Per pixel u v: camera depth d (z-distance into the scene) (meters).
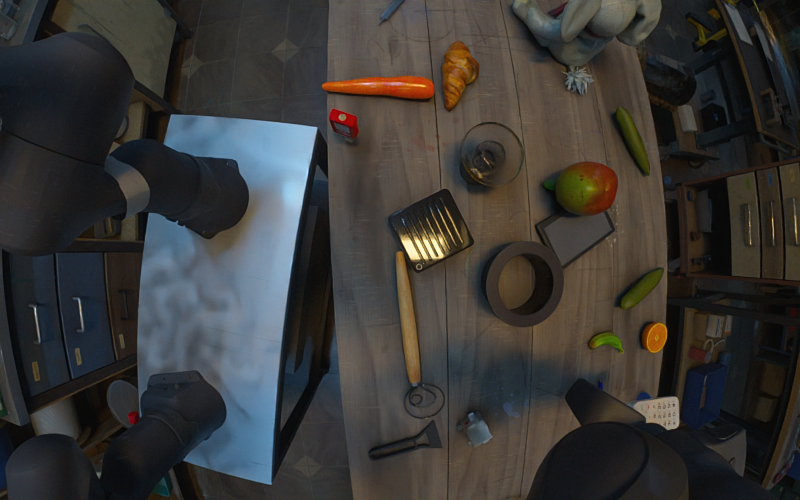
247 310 0.520
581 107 0.483
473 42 0.466
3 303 0.391
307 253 0.885
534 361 0.486
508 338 0.481
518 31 0.472
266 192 0.518
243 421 0.523
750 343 1.426
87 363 0.647
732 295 1.102
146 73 0.884
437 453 0.478
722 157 1.363
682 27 1.333
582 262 0.488
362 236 0.461
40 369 0.482
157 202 0.312
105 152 0.213
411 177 0.464
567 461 0.138
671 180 1.325
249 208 0.517
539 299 0.448
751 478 0.614
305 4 1.169
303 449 1.216
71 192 0.186
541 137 0.478
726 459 0.141
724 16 0.645
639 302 0.501
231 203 0.470
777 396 1.273
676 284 1.340
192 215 0.396
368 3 0.451
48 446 0.182
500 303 0.412
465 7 0.464
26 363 0.443
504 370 0.482
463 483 0.483
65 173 0.173
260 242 0.519
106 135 0.202
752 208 0.776
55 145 0.157
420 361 0.471
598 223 0.477
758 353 1.442
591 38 0.390
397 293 0.466
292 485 1.216
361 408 0.466
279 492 1.212
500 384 0.482
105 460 0.279
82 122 0.171
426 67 0.462
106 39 0.625
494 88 0.471
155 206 0.316
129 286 0.870
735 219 0.863
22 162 0.138
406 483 0.475
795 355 0.558
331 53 0.450
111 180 0.237
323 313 1.005
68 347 0.587
